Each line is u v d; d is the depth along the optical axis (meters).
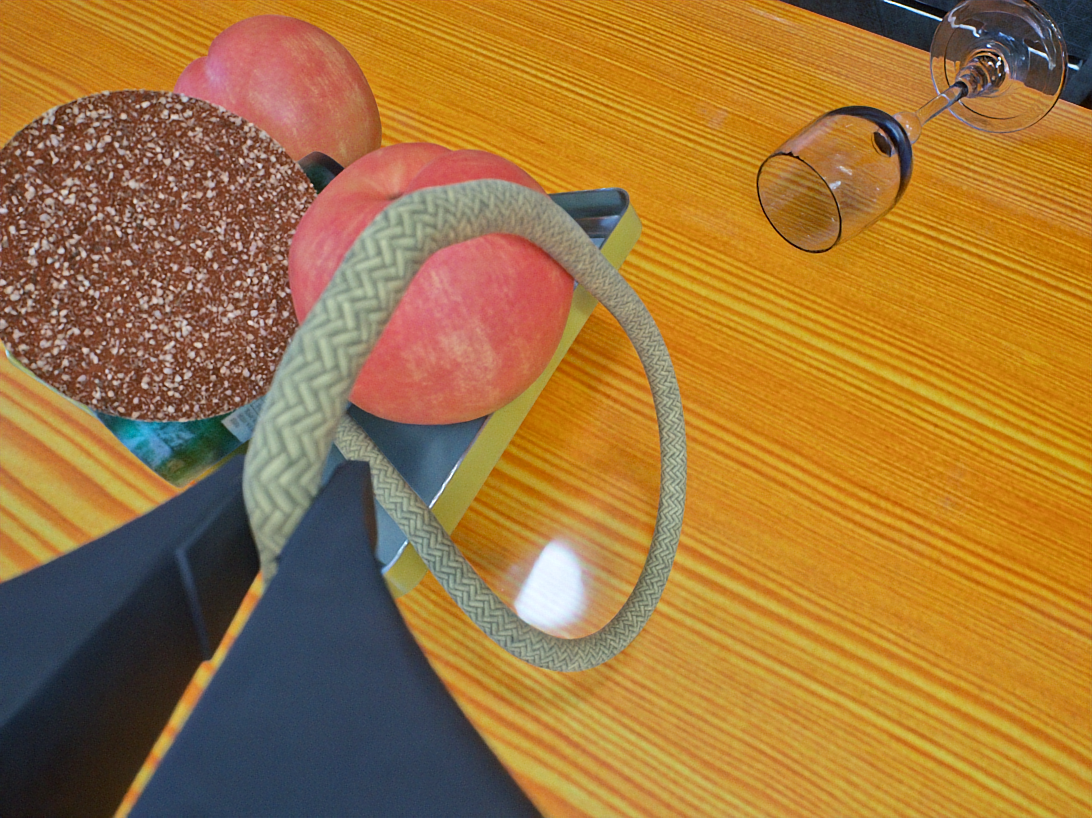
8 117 0.406
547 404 0.336
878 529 0.314
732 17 0.445
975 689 0.287
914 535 0.313
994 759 0.277
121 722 0.071
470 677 0.287
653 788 0.272
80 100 0.198
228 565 0.092
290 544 0.083
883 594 0.302
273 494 0.091
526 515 0.315
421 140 0.401
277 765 0.053
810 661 0.291
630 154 0.398
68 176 0.198
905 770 0.275
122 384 0.207
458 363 0.179
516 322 0.181
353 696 0.060
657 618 0.297
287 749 0.054
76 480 0.319
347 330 0.097
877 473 0.324
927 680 0.288
